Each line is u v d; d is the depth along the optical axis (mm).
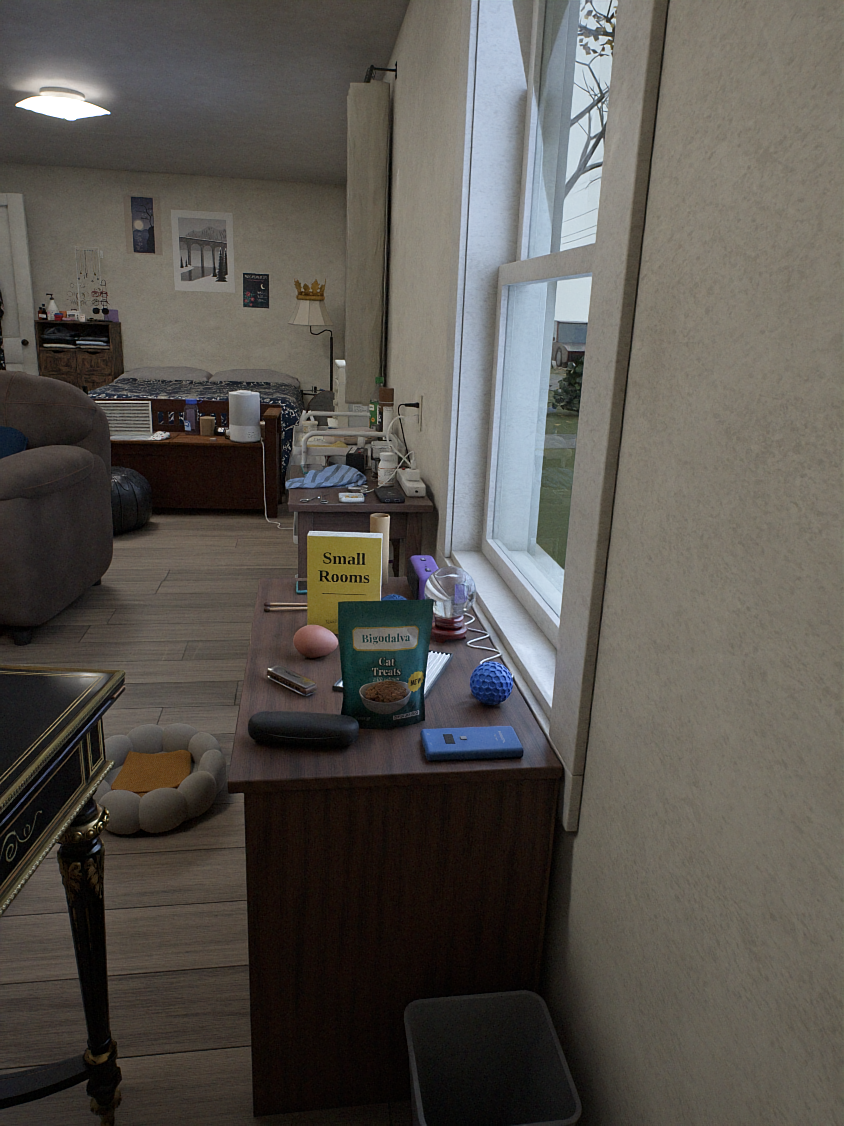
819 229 598
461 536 2070
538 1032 1166
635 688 932
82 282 6762
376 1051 1238
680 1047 825
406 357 2953
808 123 610
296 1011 1193
